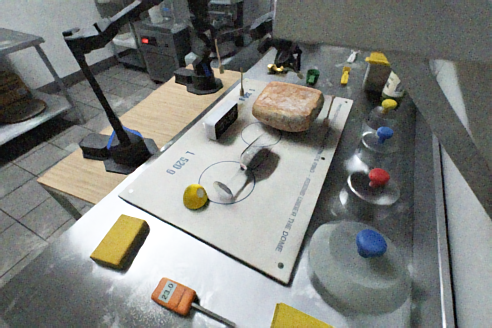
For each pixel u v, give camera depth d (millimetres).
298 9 148
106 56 3279
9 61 2429
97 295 447
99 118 2463
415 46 133
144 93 2815
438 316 342
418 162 631
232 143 727
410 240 504
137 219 529
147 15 3457
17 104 2255
